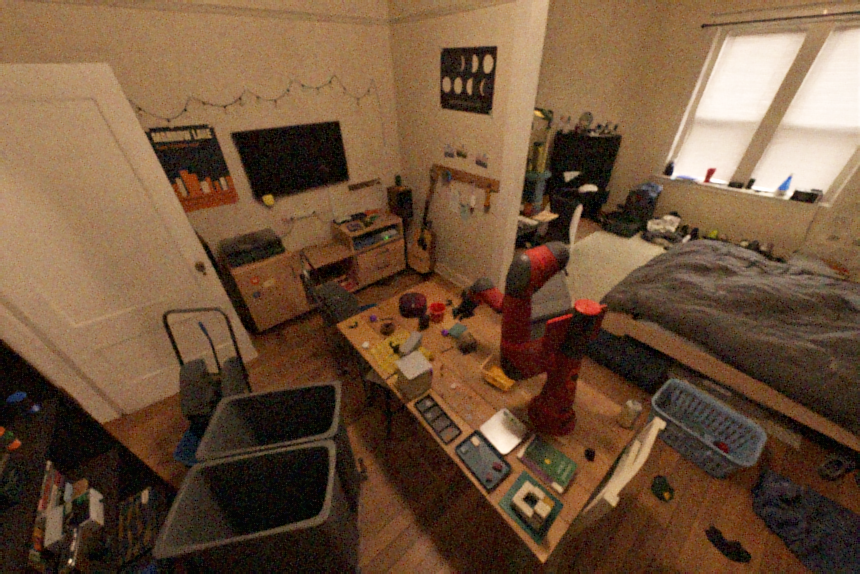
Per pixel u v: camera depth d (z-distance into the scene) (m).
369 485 1.845
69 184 1.593
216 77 2.262
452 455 1.244
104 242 1.770
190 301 2.167
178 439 2.100
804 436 2.041
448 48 2.447
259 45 2.337
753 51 3.497
